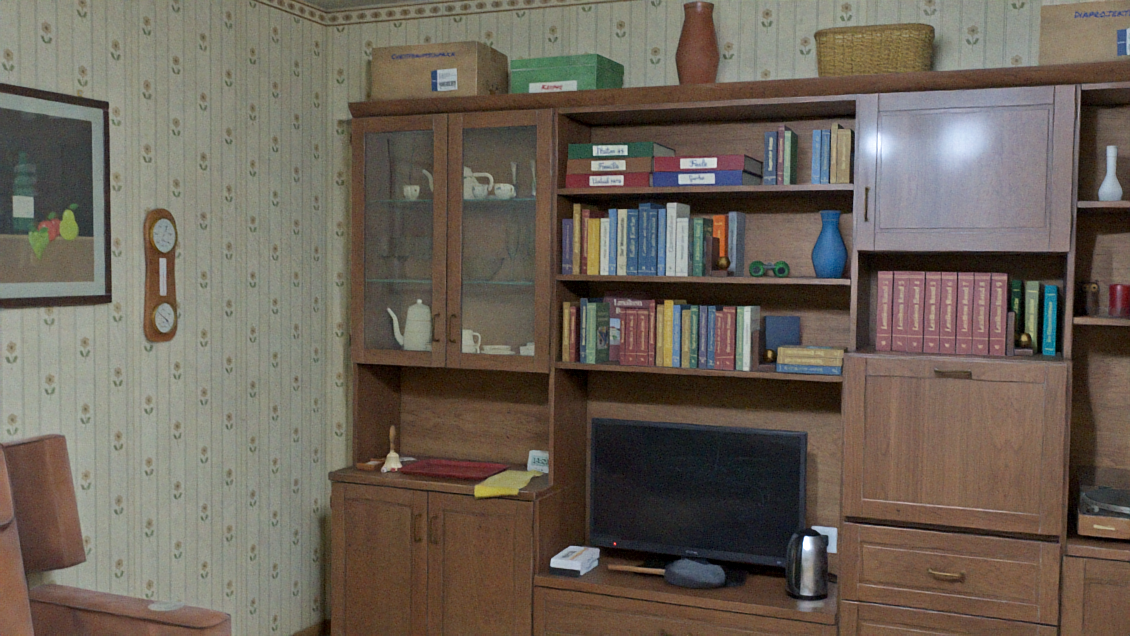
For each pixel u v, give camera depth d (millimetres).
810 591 3447
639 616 3559
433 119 3909
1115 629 3027
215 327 3922
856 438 3270
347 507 3972
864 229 3355
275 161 4203
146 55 3576
